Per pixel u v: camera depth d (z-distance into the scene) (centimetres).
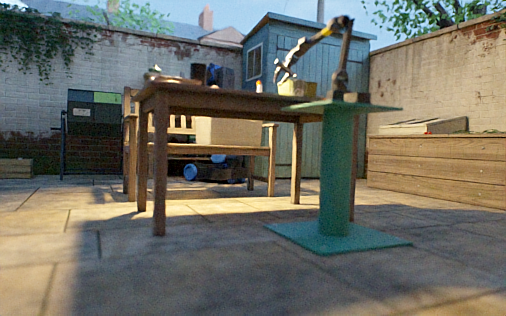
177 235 171.1
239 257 141.1
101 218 201.9
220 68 405.2
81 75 437.6
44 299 99.6
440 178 339.2
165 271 123.0
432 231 198.9
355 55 510.9
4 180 360.1
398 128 394.7
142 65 467.4
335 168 172.5
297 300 103.4
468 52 388.9
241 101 183.7
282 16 444.7
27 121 416.4
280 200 292.4
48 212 213.1
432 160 342.3
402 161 375.0
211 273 122.6
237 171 397.9
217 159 410.1
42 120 422.8
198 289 108.8
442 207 286.8
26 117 415.6
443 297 109.4
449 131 376.9
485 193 296.1
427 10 627.4
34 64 415.8
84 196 277.3
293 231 181.4
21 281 110.1
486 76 370.8
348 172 174.2
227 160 403.2
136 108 302.8
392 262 141.7
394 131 399.8
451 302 107.2
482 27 375.5
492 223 228.0
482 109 374.3
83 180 383.7
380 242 166.0
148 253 142.8
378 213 249.0
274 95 185.6
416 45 451.0
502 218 247.3
